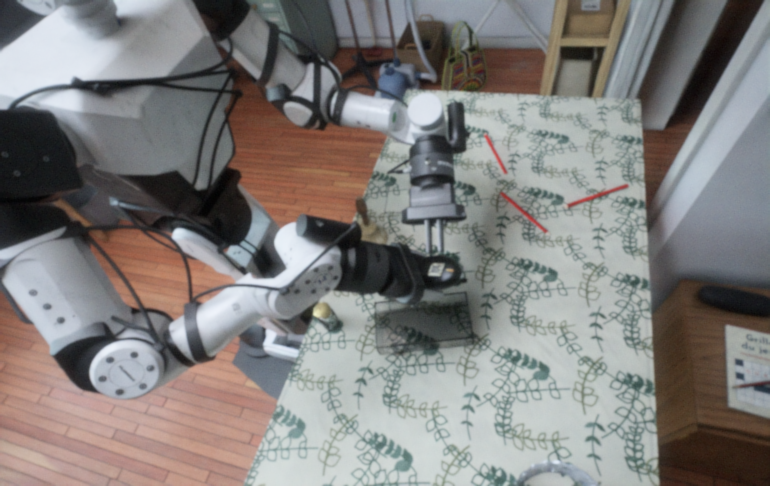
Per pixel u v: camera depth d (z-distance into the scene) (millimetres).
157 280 2083
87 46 512
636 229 942
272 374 1532
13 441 1714
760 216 898
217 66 598
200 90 604
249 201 937
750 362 967
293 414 822
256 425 1605
